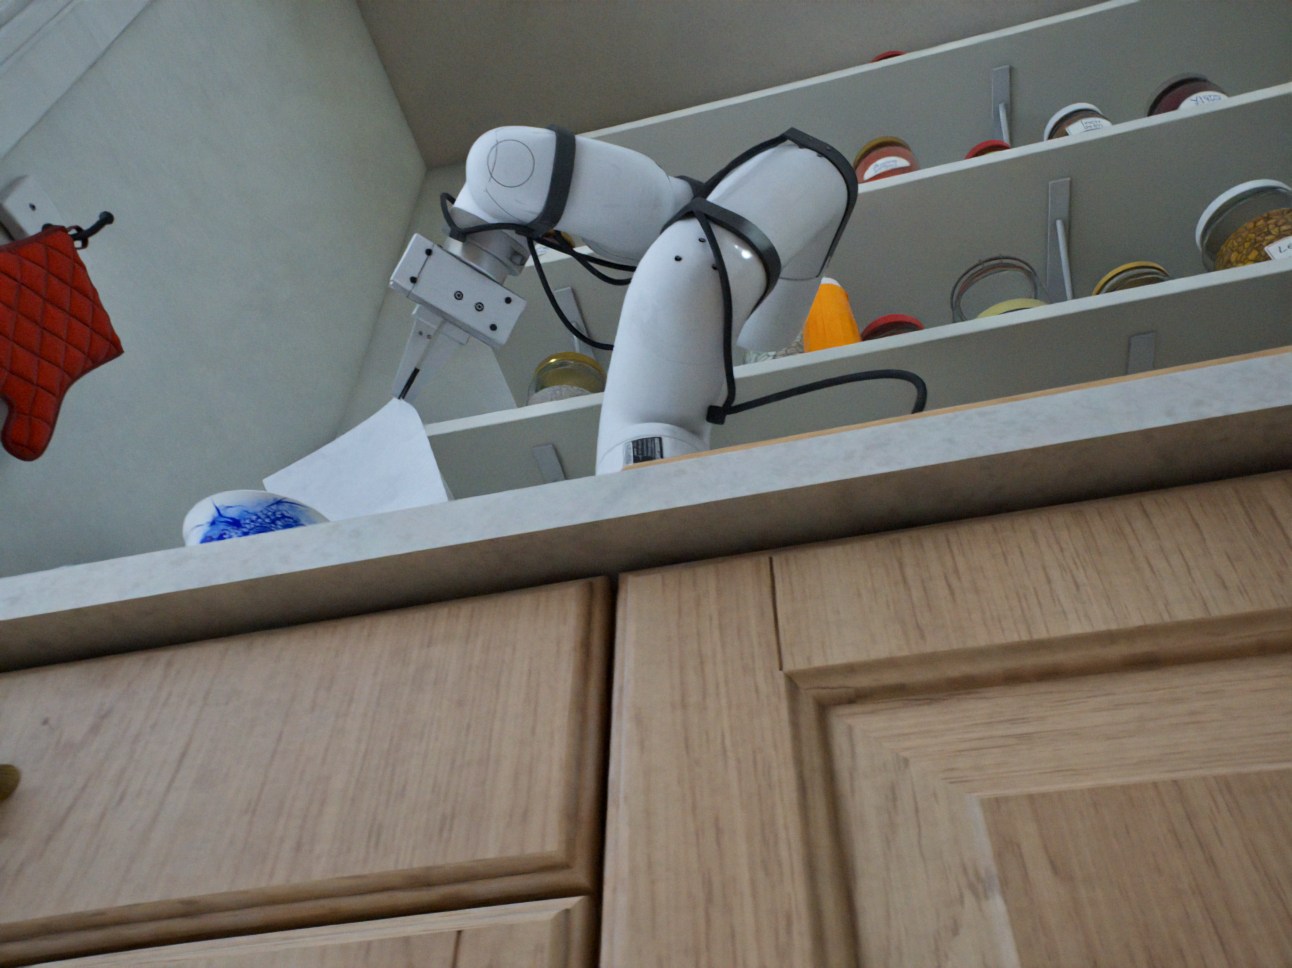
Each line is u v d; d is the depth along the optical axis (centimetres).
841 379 66.2
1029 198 125.2
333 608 47.2
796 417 109.1
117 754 43.6
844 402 107.7
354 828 38.2
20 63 106.3
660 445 67.8
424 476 83.3
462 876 36.0
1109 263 131.0
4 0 110.4
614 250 91.2
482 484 116.2
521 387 144.9
